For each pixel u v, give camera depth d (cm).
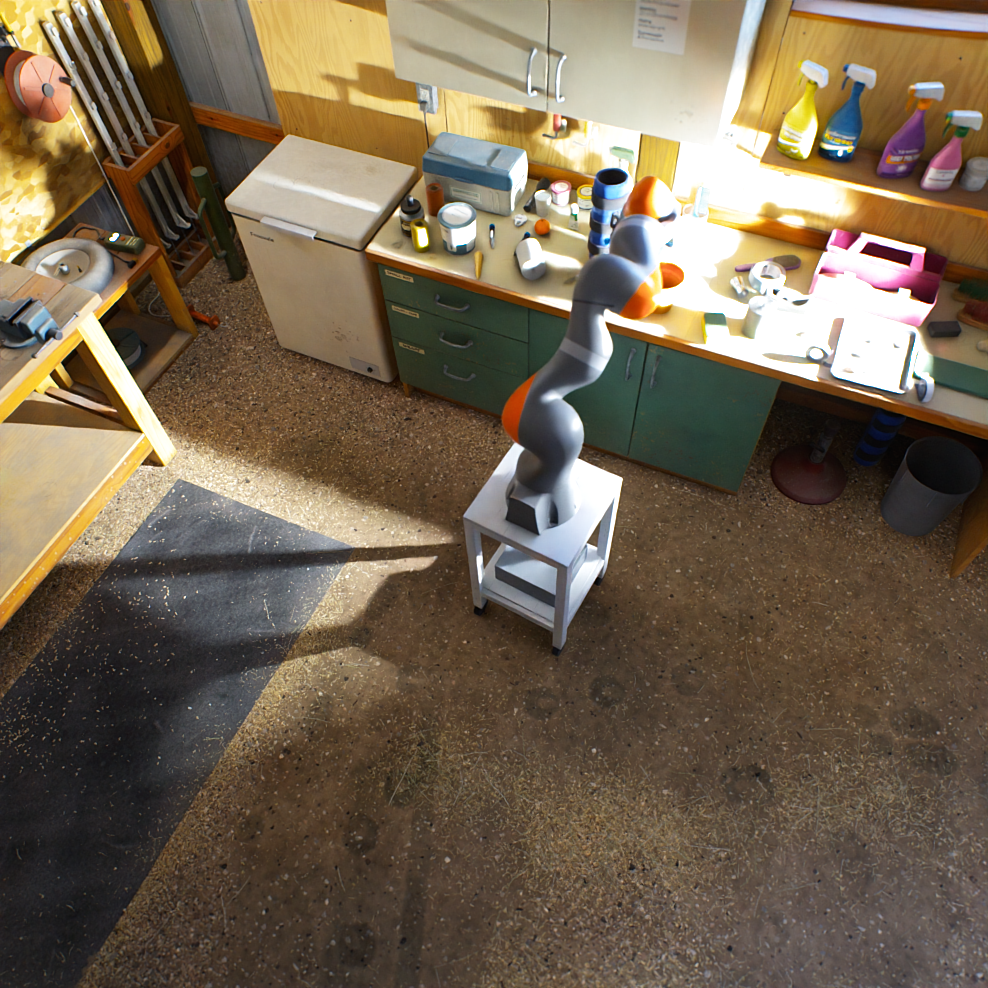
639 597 315.7
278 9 310.8
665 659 301.7
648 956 250.7
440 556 329.0
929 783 274.9
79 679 306.3
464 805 276.3
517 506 243.9
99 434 338.8
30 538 312.5
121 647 312.7
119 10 344.9
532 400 222.1
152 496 350.5
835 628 306.0
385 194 320.4
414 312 321.8
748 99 262.9
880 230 278.7
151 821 277.6
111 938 259.4
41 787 285.2
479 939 254.9
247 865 269.0
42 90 318.2
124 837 275.1
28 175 338.7
